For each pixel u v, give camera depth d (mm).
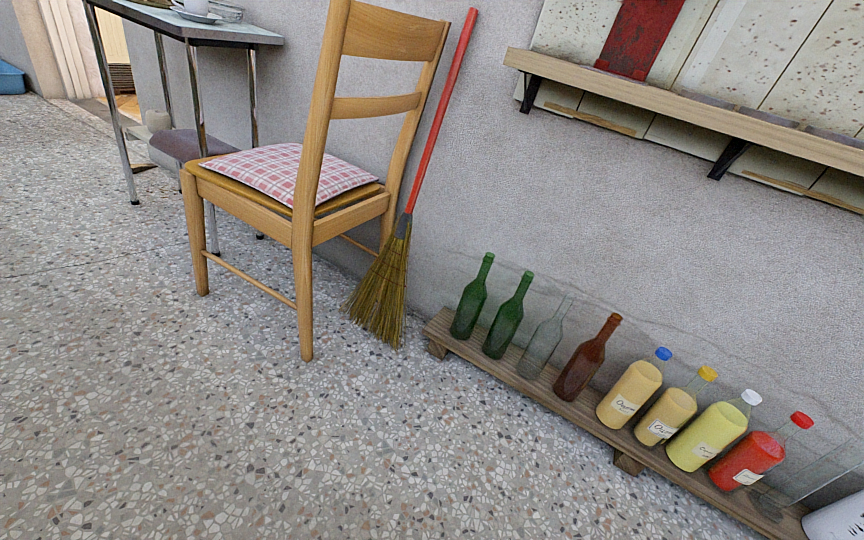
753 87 672
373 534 765
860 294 733
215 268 1297
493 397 1120
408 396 1054
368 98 759
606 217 904
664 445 1000
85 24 2098
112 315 1047
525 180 963
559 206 948
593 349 1066
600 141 844
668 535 903
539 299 1085
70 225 1305
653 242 876
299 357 1077
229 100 1375
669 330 941
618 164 845
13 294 1029
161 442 814
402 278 1092
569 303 1044
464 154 1015
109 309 1061
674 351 956
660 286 908
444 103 921
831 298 758
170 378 936
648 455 962
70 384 869
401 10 940
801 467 921
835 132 617
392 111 852
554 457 1004
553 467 979
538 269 1048
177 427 846
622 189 862
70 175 1550
